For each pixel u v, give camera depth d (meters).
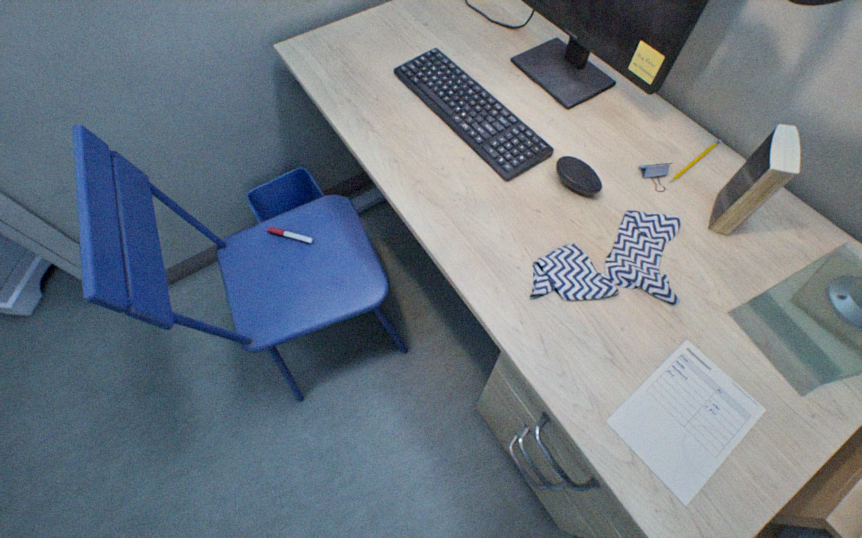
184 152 1.198
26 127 0.938
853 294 0.681
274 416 1.328
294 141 1.393
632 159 0.882
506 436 1.131
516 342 0.689
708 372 0.661
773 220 0.804
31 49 0.845
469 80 0.970
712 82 0.865
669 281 0.742
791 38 0.717
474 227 0.800
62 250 1.196
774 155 0.653
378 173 0.867
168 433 1.304
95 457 1.271
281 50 1.071
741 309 0.714
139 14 0.901
